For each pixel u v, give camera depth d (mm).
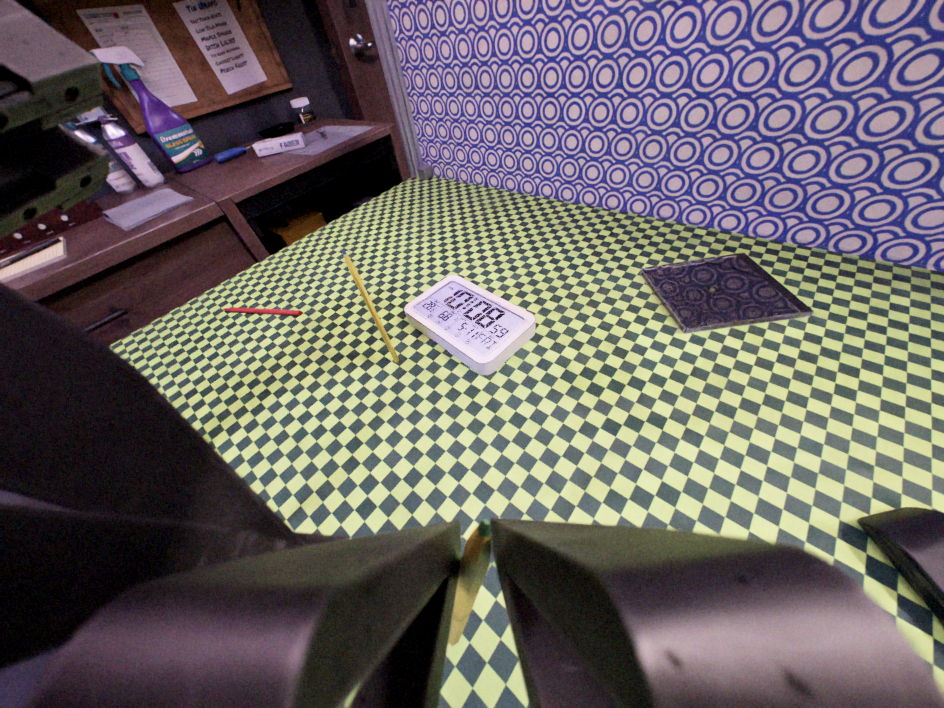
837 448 278
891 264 408
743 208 472
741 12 363
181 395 437
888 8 307
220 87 990
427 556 57
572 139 563
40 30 62
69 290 637
